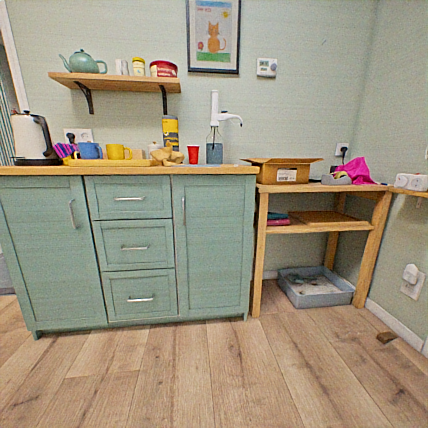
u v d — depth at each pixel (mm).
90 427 710
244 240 1005
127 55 1091
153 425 716
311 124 1305
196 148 1164
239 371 899
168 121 1016
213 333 1093
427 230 949
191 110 1201
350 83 1264
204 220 957
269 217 1130
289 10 1120
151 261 983
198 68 1127
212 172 873
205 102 1198
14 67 1045
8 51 1024
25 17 1000
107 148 961
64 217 878
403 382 857
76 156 885
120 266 966
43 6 996
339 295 1268
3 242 872
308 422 726
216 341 1046
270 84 1212
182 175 883
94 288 982
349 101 1293
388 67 1112
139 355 970
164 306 1062
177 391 821
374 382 856
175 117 1024
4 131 2031
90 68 979
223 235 990
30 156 865
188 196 916
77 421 726
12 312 1237
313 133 1323
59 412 752
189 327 1131
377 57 1175
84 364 927
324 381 860
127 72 1024
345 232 1460
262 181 1046
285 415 745
